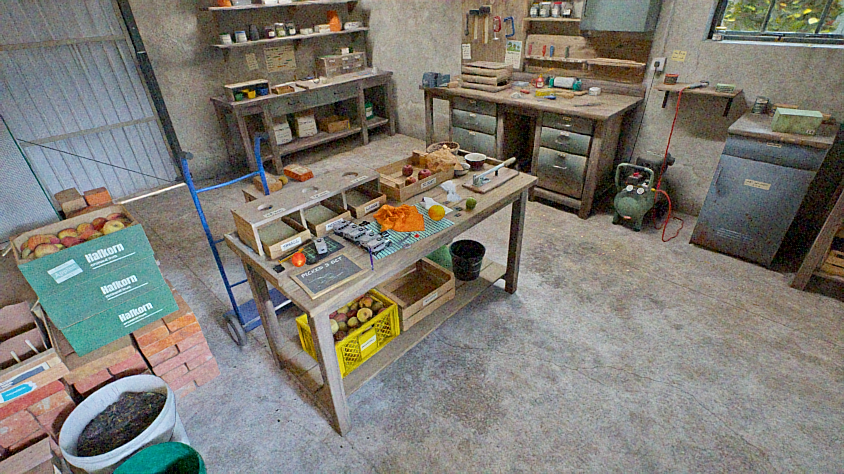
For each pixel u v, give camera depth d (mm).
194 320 1950
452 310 2298
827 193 2737
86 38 3433
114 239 1645
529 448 1756
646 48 3119
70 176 3715
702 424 1818
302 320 1990
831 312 2374
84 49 3486
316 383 1909
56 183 3662
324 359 1564
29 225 2302
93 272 1633
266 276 1558
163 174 4251
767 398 1915
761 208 2616
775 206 2560
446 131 4952
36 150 3492
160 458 1517
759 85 2762
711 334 2267
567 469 1674
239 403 2008
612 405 1916
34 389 1562
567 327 2356
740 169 2612
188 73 4037
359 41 5274
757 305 2447
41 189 2277
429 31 4534
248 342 2357
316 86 4482
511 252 2472
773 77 2697
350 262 1593
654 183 3153
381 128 5813
